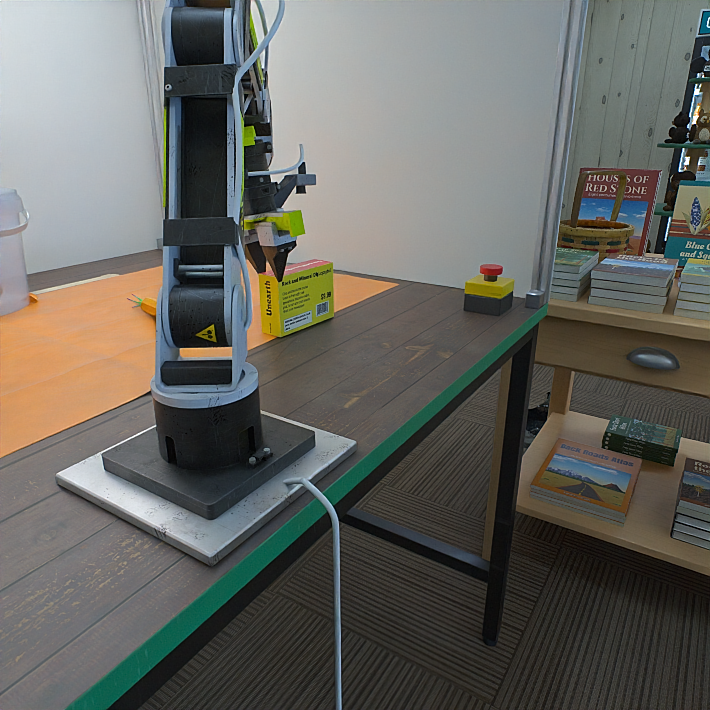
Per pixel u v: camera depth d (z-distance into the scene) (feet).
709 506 4.399
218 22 1.676
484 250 3.681
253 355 2.697
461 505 6.216
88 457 1.852
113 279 4.052
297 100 4.085
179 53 1.700
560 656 4.429
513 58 3.236
